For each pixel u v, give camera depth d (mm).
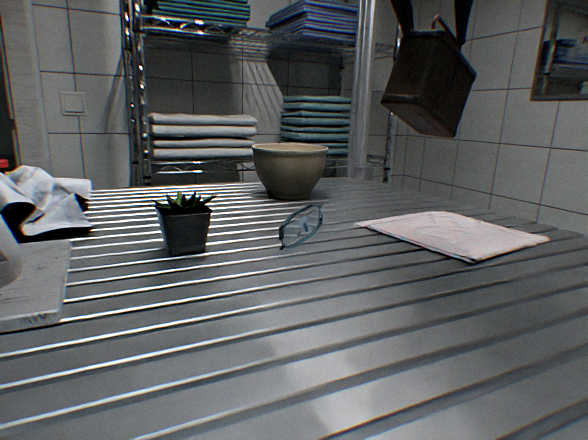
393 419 246
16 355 295
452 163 1771
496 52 1535
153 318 348
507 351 314
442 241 575
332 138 1499
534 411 250
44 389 257
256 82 1634
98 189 895
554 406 255
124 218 664
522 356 308
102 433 223
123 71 1425
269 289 422
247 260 494
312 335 329
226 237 579
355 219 701
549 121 1376
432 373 284
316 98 1425
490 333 340
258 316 357
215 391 260
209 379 277
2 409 239
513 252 550
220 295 399
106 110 1433
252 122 1309
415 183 1991
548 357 308
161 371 278
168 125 1217
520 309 385
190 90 1535
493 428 235
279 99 1692
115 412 239
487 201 1625
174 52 1479
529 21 1411
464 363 297
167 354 303
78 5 1324
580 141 1293
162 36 1367
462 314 377
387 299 398
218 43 1426
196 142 1256
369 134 1922
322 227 645
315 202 827
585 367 297
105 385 262
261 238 584
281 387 265
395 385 271
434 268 483
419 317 364
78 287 404
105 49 1386
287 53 1636
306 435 226
